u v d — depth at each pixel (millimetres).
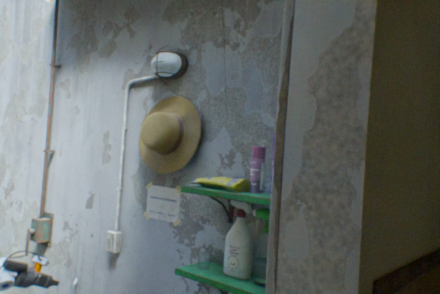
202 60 1788
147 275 1926
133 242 2002
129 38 2110
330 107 734
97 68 2269
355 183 698
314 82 756
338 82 727
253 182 1448
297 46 782
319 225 734
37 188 2589
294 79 782
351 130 708
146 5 2040
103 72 2234
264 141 1564
